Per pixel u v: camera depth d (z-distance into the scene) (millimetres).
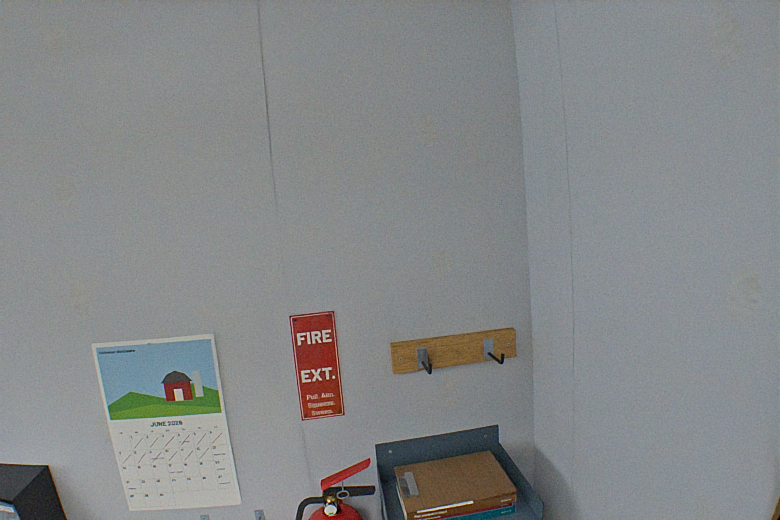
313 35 845
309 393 916
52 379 841
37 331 827
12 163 786
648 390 586
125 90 806
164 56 810
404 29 867
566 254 790
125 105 809
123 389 861
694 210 478
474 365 963
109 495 882
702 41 427
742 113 392
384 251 909
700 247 474
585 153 696
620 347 649
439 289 934
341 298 907
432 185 909
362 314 917
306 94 855
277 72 843
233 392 897
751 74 371
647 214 563
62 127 795
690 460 501
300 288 894
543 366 929
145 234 841
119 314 849
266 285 882
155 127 822
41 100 783
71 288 829
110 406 861
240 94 837
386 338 929
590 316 729
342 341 917
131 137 817
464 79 895
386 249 909
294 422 920
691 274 492
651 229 558
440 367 933
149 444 880
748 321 411
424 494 816
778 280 371
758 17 344
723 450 445
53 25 769
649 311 576
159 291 856
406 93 882
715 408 460
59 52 778
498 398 980
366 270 908
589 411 751
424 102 888
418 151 897
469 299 946
